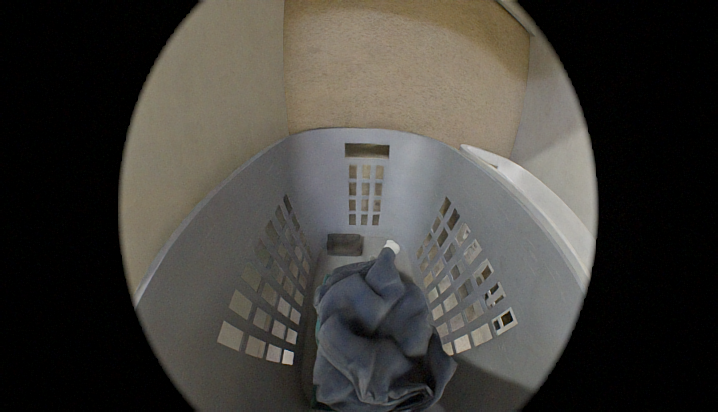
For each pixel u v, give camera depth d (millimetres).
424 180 317
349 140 315
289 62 256
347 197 376
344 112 342
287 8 165
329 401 81
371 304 169
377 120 354
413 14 185
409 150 320
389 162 338
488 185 150
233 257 111
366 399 78
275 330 220
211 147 121
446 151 252
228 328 127
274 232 312
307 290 274
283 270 203
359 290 184
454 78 269
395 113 342
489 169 191
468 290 278
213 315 69
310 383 154
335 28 217
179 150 72
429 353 119
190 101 70
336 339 119
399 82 296
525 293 72
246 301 185
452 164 234
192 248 65
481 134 347
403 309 170
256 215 157
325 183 349
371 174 351
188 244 61
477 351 105
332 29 218
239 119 166
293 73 274
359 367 92
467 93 286
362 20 206
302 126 356
